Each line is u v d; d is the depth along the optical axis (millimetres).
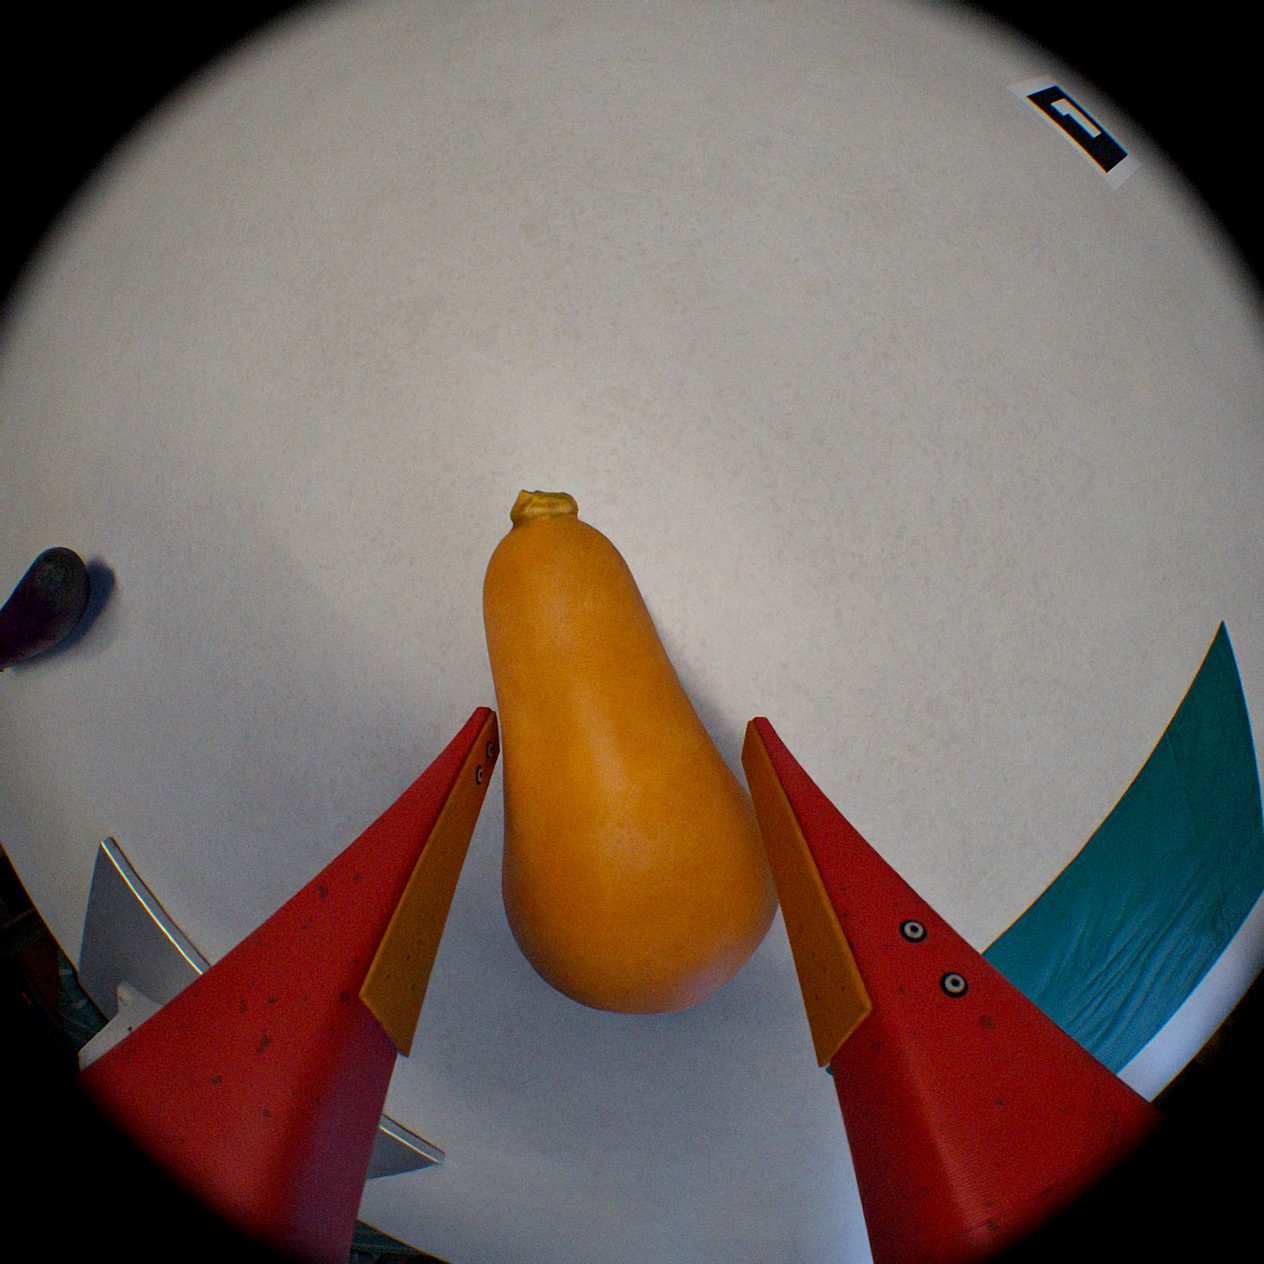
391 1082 197
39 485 175
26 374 169
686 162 153
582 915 88
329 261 161
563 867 91
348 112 151
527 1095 193
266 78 145
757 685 170
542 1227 213
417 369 165
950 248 152
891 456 162
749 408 162
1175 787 167
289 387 166
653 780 92
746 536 166
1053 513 160
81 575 152
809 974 61
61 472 174
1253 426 145
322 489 170
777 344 160
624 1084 190
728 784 104
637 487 166
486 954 184
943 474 162
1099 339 151
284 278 162
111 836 193
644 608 102
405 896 58
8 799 203
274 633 175
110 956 194
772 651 169
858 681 169
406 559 171
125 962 193
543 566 92
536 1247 219
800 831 75
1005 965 178
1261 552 153
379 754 178
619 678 93
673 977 85
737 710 171
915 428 160
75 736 188
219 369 166
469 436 166
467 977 186
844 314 157
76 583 147
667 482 166
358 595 173
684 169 153
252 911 189
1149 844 170
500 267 160
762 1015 183
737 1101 189
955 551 164
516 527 99
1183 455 153
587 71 147
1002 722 168
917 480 162
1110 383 153
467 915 183
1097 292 148
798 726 171
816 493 164
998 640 166
